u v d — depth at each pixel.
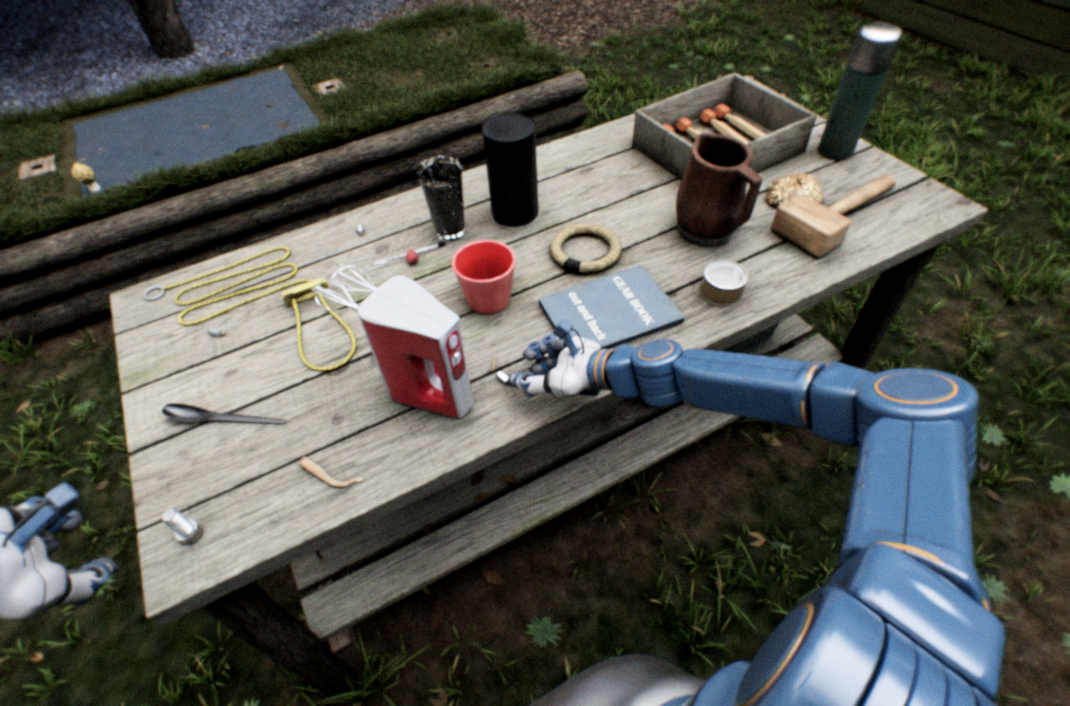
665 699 0.486
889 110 2.782
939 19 3.217
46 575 0.518
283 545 0.823
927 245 1.182
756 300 1.078
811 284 1.097
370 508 0.854
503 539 1.312
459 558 1.289
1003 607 1.417
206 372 1.034
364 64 2.645
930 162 2.511
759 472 1.669
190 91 2.559
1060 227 2.237
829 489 1.626
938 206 1.222
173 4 3.522
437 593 1.500
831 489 1.626
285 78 2.589
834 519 1.571
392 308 0.826
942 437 0.499
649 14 3.711
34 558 0.518
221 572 0.803
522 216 1.220
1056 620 1.396
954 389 0.546
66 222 1.992
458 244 1.220
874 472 0.477
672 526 1.582
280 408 0.976
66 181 2.148
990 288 2.077
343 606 1.235
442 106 2.354
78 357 2.080
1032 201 2.342
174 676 1.406
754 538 1.548
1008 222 2.293
